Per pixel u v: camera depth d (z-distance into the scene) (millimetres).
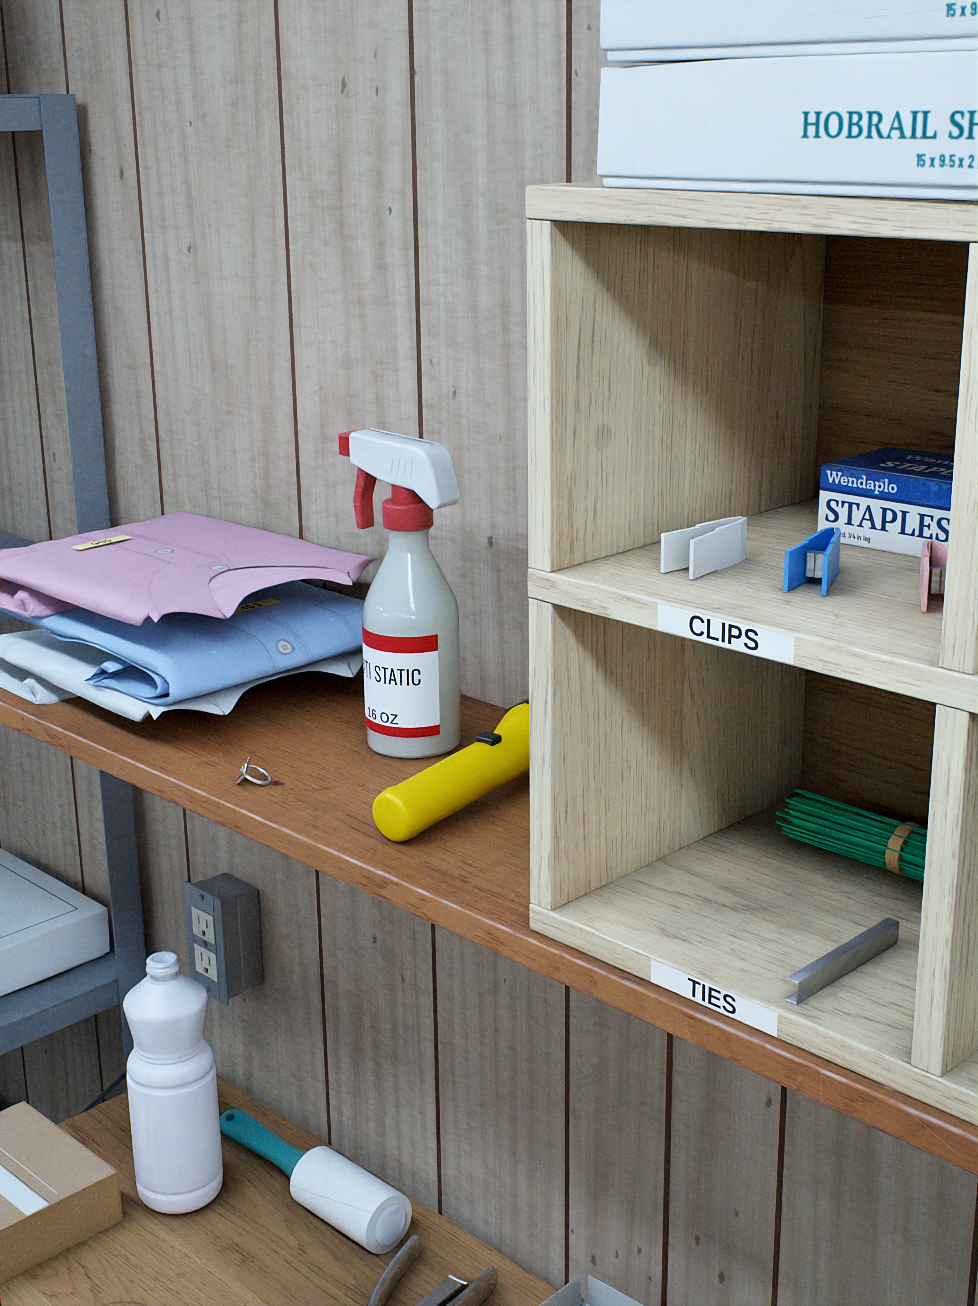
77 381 1555
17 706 1313
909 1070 781
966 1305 1111
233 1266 1417
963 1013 774
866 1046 798
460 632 1315
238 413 1455
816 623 786
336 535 1397
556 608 884
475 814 1103
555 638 889
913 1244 1131
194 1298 1379
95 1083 1932
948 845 739
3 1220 1399
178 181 1441
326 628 1284
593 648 913
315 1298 1378
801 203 718
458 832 1076
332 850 1053
